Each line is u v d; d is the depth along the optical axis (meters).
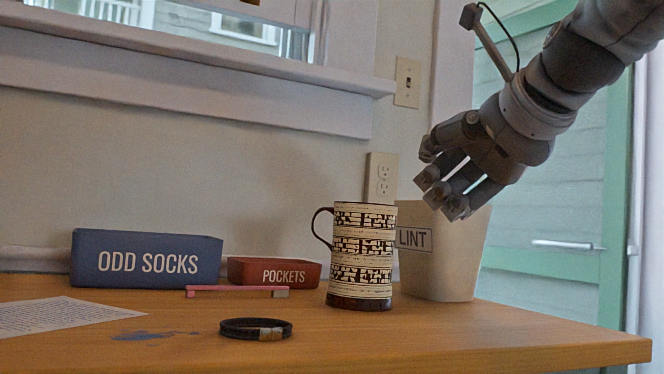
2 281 0.754
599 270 1.970
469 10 0.586
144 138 0.966
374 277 0.749
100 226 0.929
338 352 0.500
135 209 0.956
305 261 1.003
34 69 0.874
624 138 1.934
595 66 0.518
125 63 0.938
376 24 1.171
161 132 0.979
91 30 0.868
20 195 0.876
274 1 1.134
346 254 0.755
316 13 1.144
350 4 1.141
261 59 0.996
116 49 0.932
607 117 2.002
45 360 0.402
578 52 0.520
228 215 1.031
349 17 1.139
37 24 0.842
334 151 1.135
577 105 0.574
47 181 0.894
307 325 0.617
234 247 1.034
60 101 0.906
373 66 1.164
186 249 0.812
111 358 0.422
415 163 1.226
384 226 0.758
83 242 0.753
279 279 0.901
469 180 0.771
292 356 0.473
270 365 0.454
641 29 0.460
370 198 1.142
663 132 1.852
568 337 0.656
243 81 1.033
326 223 1.122
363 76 1.092
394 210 0.773
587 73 0.525
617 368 0.682
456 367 0.542
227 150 1.033
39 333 0.481
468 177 0.770
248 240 1.047
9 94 0.873
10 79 0.859
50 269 0.885
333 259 0.776
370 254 0.749
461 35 1.273
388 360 0.506
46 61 0.883
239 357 0.457
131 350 0.451
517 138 0.617
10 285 0.726
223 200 1.027
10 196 0.869
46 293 0.689
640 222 1.869
